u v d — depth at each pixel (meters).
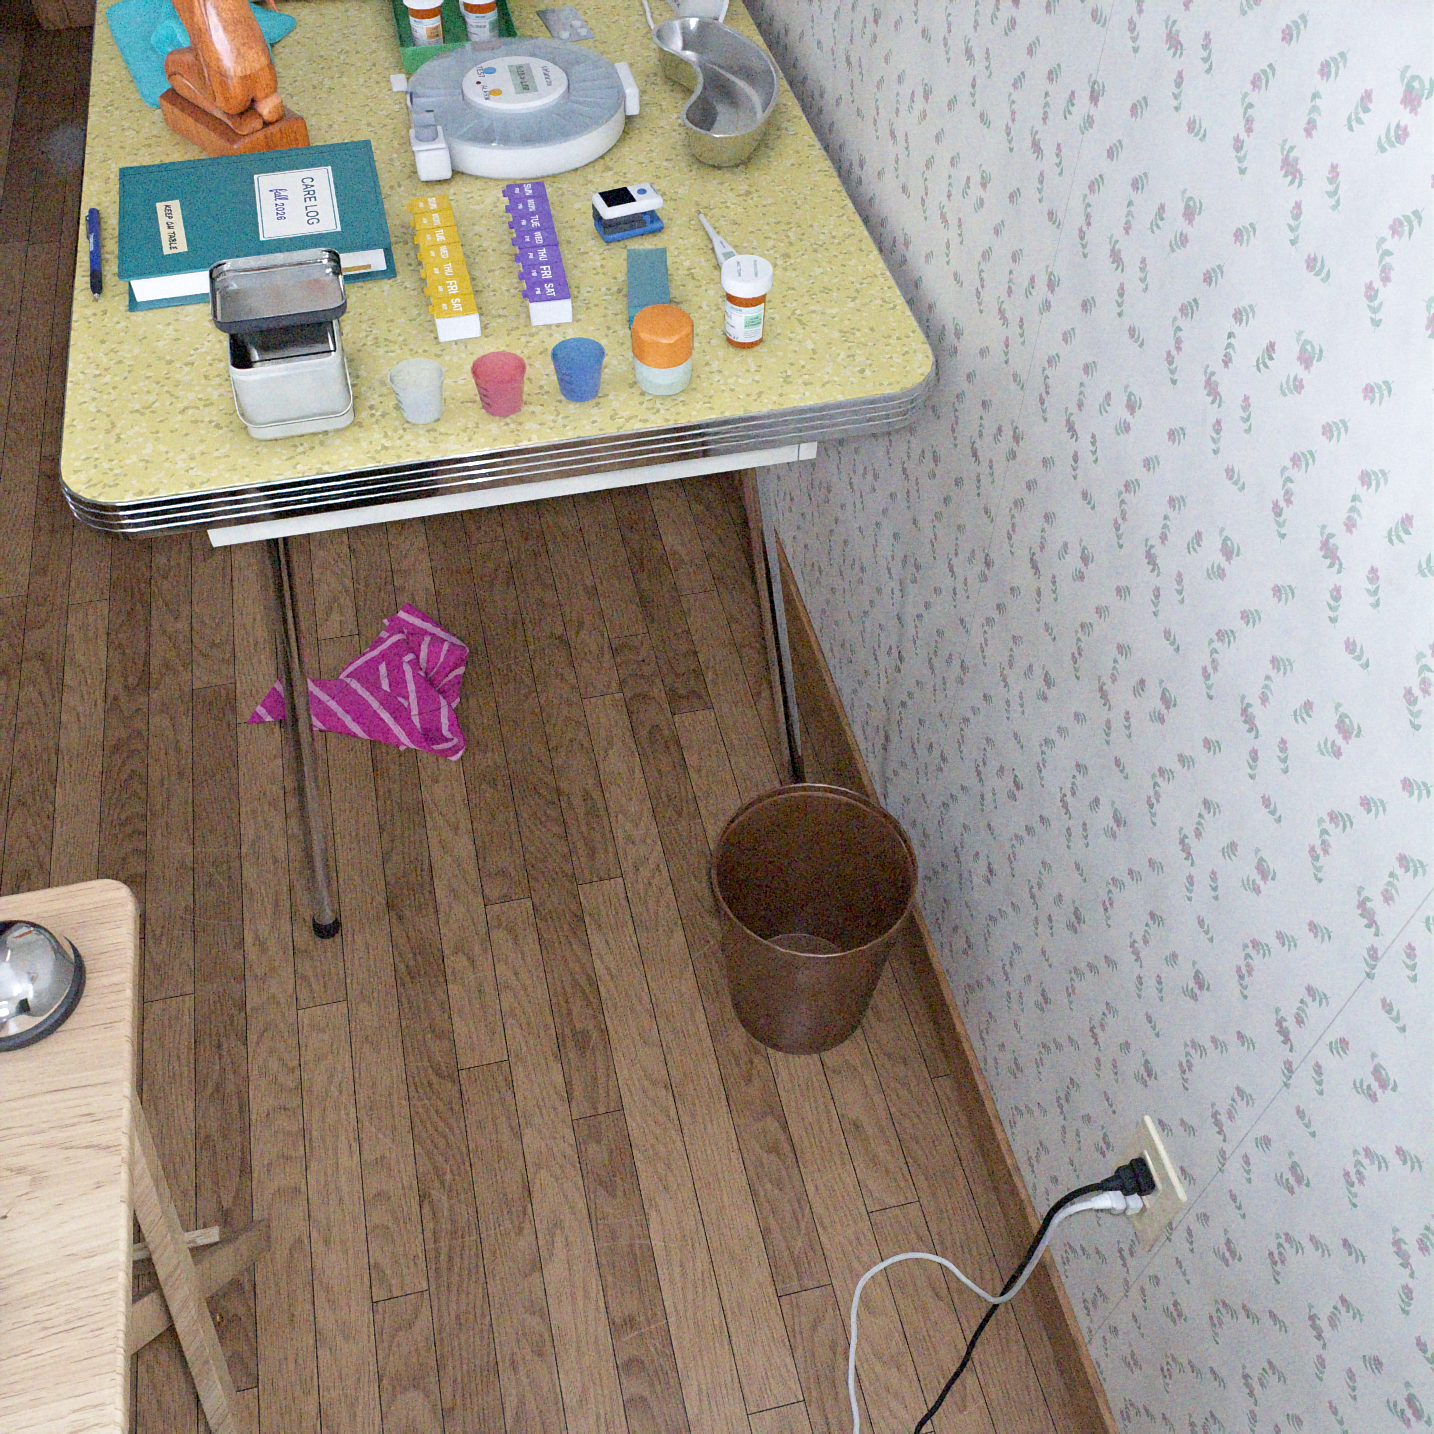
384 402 1.159
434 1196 1.493
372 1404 1.365
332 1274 1.441
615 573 2.077
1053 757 1.167
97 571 2.066
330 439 1.129
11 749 1.859
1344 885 0.789
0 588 2.042
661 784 1.837
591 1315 1.420
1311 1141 0.871
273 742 1.872
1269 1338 0.970
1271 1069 0.904
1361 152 0.671
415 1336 1.405
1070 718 1.120
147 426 1.136
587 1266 1.450
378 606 2.029
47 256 2.566
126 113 1.444
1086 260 0.961
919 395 1.191
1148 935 1.048
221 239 1.246
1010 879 1.319
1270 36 0.724
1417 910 0.729
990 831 1.351
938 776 1.480
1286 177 0.731
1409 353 0.662
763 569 1.457
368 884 1.735
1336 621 0.754
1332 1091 0.838
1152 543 0.939
